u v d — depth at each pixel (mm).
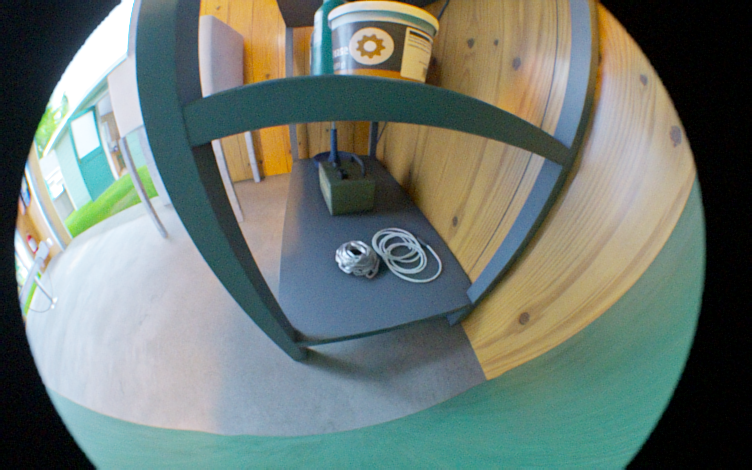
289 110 88
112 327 303
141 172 1699
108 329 287
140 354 297
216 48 301
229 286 175
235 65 488
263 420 292
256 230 736
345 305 389
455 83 337
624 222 88
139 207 914
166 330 387
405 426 203
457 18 207
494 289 367
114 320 326
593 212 138
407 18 84
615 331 55
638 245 67
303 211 614
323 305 386
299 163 923
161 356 325
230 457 88
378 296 408
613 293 107
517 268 302
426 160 564
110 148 2212
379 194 711
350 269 427
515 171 271
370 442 158
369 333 357
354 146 1123
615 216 102
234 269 160
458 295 413
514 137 123
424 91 93
